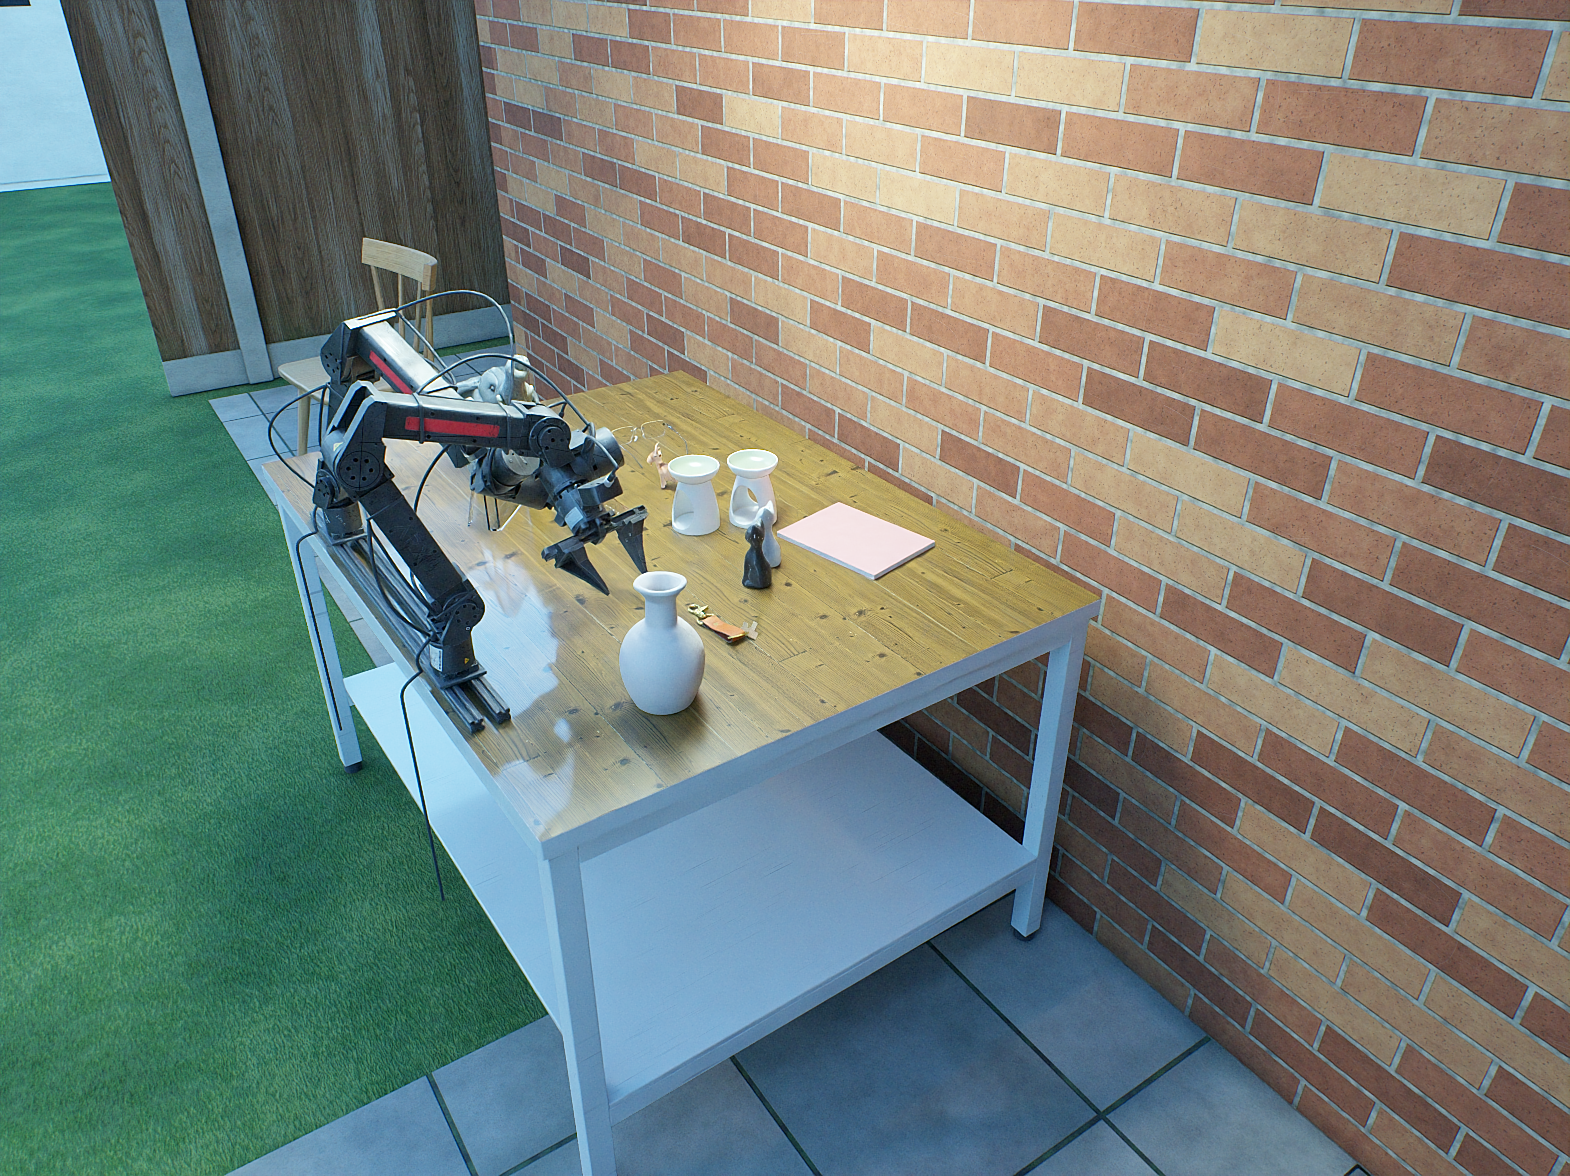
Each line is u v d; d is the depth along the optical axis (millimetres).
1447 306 1346
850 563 1936
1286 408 1562
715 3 2434
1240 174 1522
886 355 2277
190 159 4527
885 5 2000
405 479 2254
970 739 2405
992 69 1834
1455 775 1504
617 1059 1734
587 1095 1628
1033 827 2098
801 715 1578
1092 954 2209
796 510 2135
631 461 2331
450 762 2352
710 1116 1906
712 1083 1961
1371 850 1646
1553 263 1240
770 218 2487
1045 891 2333
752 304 2649
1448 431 1386
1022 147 1827
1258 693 1737
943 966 2183
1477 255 1302
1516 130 1234
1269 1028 1914
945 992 2129
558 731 1546
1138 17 1584
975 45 1850
